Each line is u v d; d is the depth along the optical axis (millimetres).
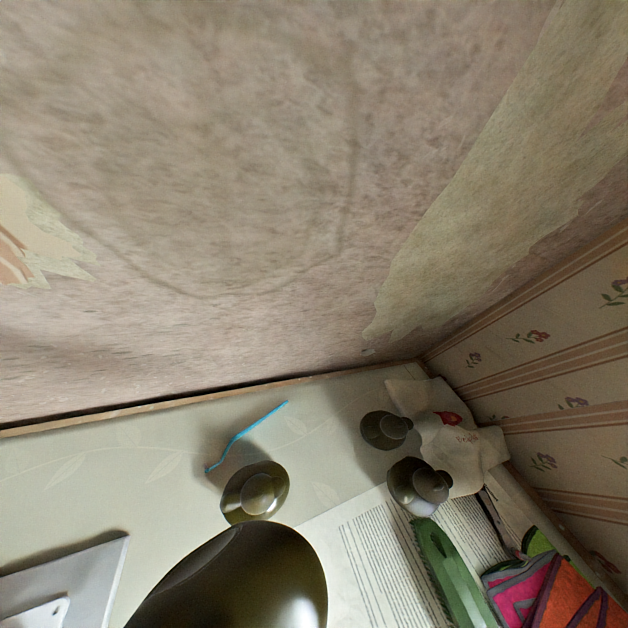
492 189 169
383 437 336
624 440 265
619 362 262
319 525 271
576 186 188
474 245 226
